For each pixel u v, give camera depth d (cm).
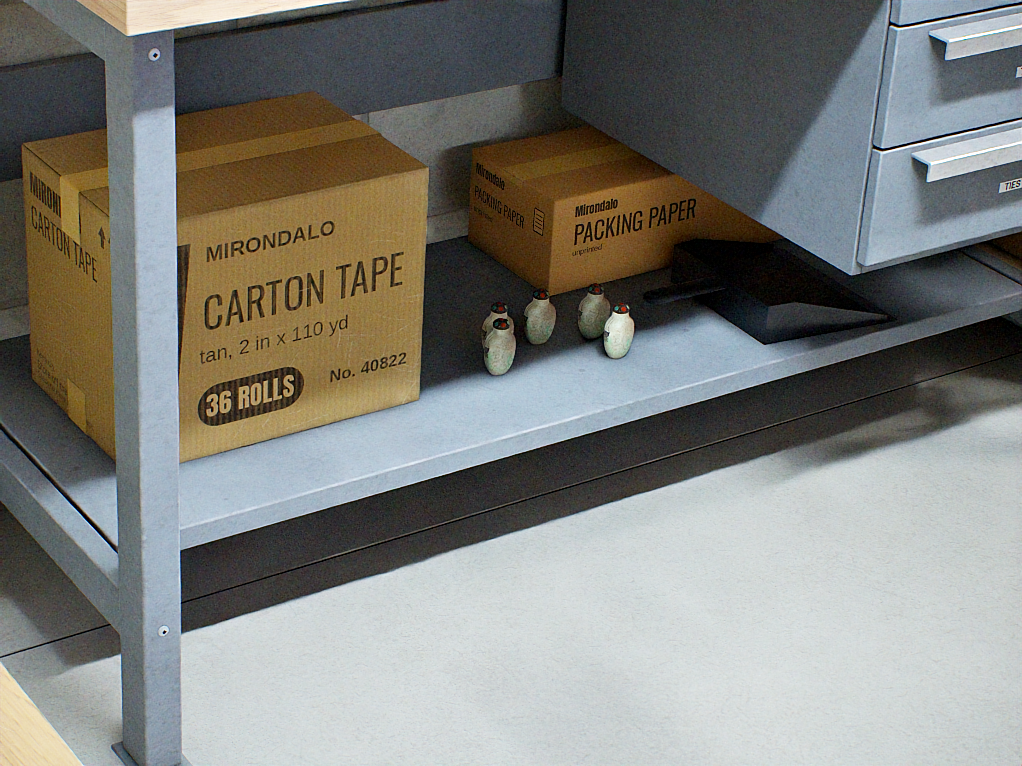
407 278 279.9
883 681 276.5
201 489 267.7
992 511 312.5
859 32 272.8
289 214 266.2
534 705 268.5
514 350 295.5
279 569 290.7
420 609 284.6
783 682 275.2
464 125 335.0
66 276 271.5
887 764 262.4
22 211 300.7
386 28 308.1
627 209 317.9
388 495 307.8
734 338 308.7
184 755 256.1
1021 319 330.5
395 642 278.2
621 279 322.8
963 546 304.3
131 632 246.7
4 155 284.5
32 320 283.7
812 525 306.9
